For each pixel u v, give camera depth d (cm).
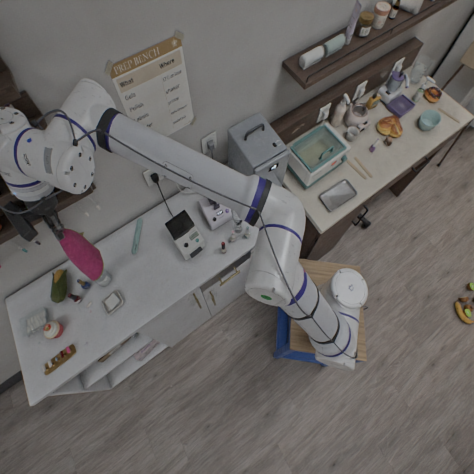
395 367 176.6
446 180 231.1
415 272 200.7
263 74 112.5
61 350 106.8
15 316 112.1
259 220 64.2
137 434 164.7
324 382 173.9
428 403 168.6
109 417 168.4
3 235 82.8
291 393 171.8
